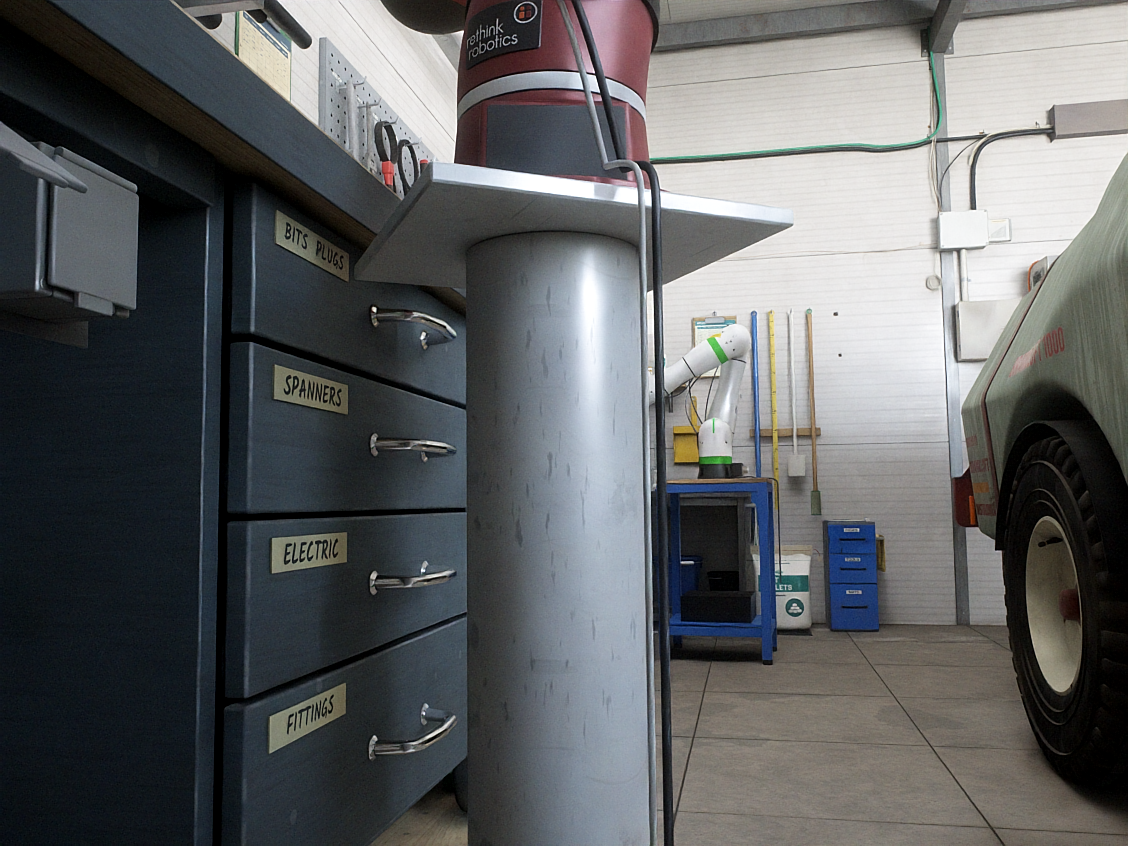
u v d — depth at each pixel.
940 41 4.686
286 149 0.601
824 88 4.920
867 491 4.722
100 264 0.457
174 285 0.605
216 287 0.612
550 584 0.581
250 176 0.646
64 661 0.600
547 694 0.576
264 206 0.637
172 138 0.560
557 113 0.592
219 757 0.611
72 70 0.478
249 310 0.619
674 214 0.568
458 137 0.642
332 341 0.736
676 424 4.939
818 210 4.878
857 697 2.938
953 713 2.704
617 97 0.617
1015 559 2.342
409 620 0.885
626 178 0.590
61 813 0.592
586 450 0.591
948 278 4.711
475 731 0.604
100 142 0.497
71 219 0.438
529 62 0.603
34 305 0.451
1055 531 2.168
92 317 0.481
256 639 0.611
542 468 0.587
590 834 0.572
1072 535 1.917
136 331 0.608
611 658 0.587
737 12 4.879
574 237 0.600
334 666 0.746
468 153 0.622
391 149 2.563
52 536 0.609
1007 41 4.755
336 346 0.743
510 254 0.604
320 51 2.234
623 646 0.595
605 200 0.545
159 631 0.588
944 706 2.797
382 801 0.809
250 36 1.912
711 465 3.755
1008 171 4.706
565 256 0.598
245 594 0.604
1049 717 2.103
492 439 0.603
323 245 0.720
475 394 0.620
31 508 0.613
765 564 3.554
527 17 0.606
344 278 0.758
